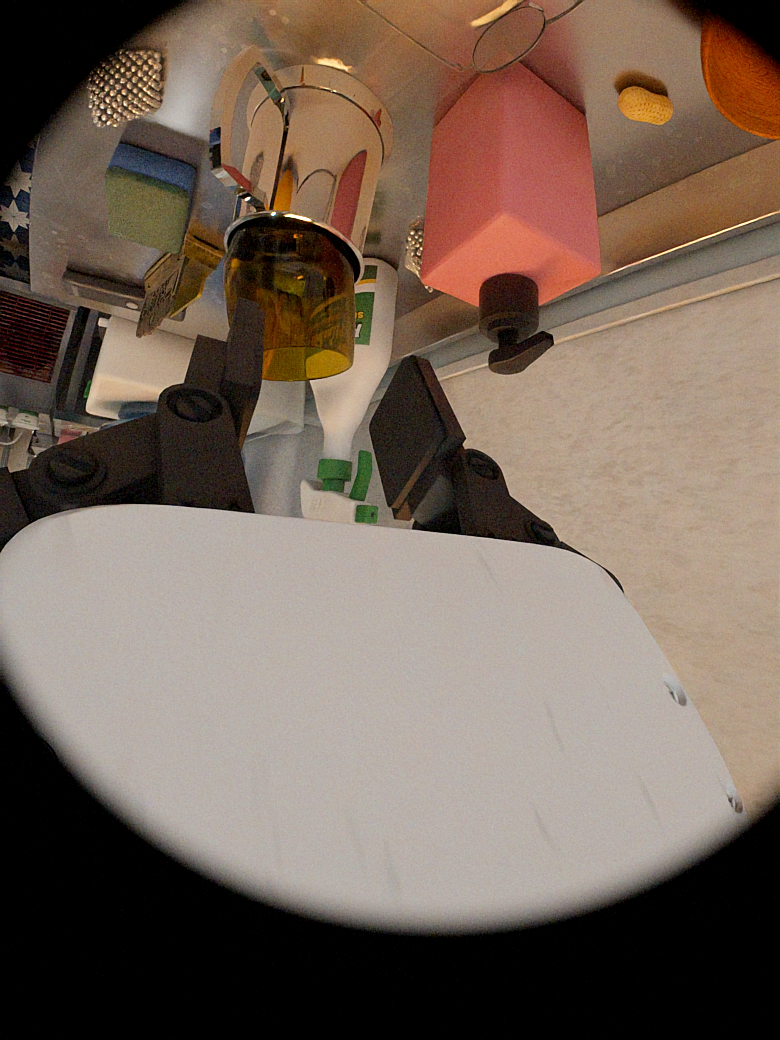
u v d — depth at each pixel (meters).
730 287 0.291
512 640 0.056
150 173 0.303
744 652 0.247
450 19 0.215
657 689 0.062
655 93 0.247
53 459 0.056
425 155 0.314
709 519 0.280
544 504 0.377
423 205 0.367
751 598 0.251
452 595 0.058
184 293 0.463
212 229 0.403
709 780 0.052
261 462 0.878
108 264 0.459
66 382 2.254
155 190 0.308
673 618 0.283
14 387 1.579
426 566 0.061
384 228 0.398
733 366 0.286
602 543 0.332
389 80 0.255
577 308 0.388
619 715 0.054
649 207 0.329
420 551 0.063
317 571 0.051
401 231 0.401
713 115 0.255
